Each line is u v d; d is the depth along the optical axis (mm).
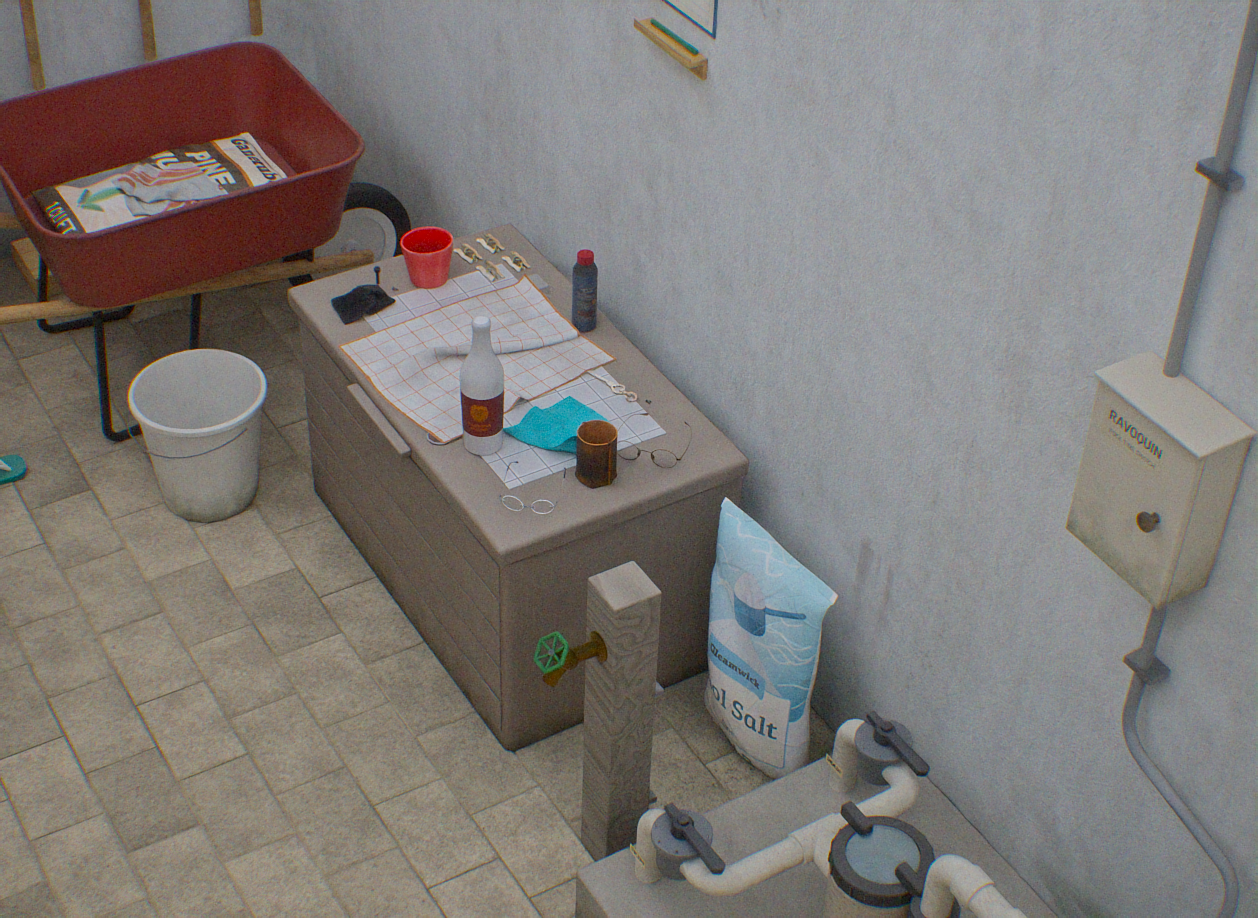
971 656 3372
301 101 4615
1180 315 2606
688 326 3888
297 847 3611
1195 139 2514
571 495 3575
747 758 3788
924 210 3085
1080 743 3168
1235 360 2580
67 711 3847
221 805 3681
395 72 4783
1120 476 2705
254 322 4887
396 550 3995
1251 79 2394
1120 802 3120
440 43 4497
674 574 3765
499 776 3767
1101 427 2708
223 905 3499
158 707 3868
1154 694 2958
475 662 3788
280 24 5124
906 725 3637
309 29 5182
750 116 3442
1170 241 2618
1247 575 2691
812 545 3733
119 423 4558
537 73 4113
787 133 3357
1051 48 2701
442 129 4641
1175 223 2598
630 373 3867
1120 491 2715
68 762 3744
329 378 4025
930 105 2984
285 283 5024
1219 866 2847
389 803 3703
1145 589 2734
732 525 3612
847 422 3486
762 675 3617
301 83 4600
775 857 3227
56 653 3970
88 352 4768
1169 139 2556
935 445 3267
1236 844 2891
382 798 3712
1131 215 2669
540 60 4082
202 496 4236
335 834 3639
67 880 3523
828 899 3149
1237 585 2716
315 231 4416
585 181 4078
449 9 4395
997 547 3203
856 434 3472
